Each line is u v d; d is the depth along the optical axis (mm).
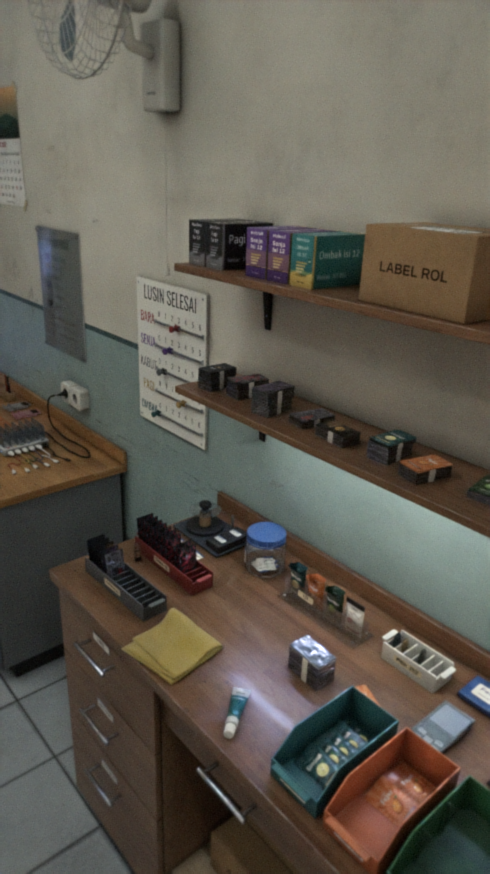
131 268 2018
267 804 1038
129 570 1549
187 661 1300
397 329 1300
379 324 1331
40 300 2601
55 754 2061
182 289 1814
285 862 1469
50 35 2074
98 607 1467
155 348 1993
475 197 1113
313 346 1490
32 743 2096
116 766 1580
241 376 1559
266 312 1572
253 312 1624
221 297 1708
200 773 1186
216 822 1622
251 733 1154
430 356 1254
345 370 1431
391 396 1350
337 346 1433
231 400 1523
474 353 1181
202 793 1539
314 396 1525
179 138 1692
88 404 2470
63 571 1592
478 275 963
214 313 1747
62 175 2224
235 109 1510
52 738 2118
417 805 1012
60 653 2459
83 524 2325
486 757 1125
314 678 1247
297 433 1345
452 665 1283
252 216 1547
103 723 1582
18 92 2336
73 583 1548
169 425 2033
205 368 1582
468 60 1069
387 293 1084
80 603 1482
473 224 1126
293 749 1098
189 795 1507
